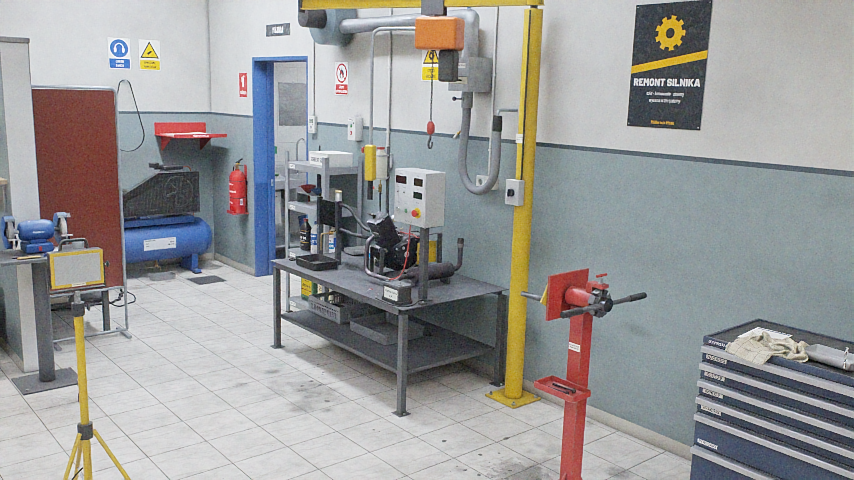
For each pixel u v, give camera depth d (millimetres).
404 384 4326
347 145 5980
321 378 4864
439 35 4380
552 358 4562
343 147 6025
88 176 5265
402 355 4280
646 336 4037
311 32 5846
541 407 4518
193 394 4552
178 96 7554
